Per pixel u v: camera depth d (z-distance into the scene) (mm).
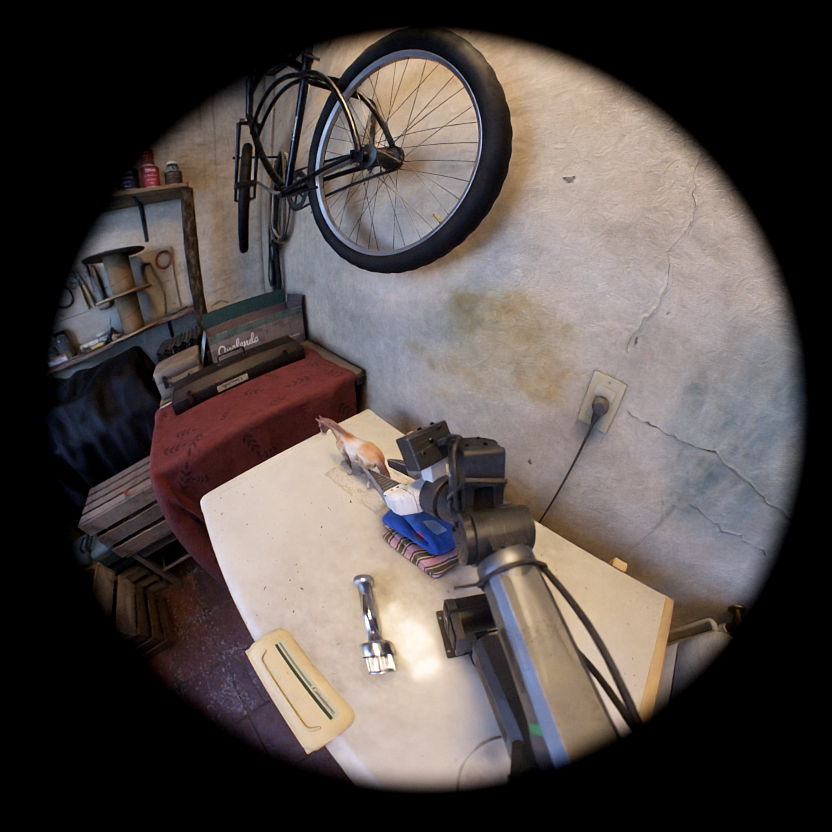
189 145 613
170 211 774
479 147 291
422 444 332
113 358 639
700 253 198
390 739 167
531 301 483
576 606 144
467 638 226
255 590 353
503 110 216
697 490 319
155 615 553
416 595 403
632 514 462
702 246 190
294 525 502
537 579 172
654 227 237
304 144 704
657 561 419
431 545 449
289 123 698
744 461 227
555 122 234
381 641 288
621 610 319
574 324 438
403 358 844
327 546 473
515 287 493
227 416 731
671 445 356
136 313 796
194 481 603
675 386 322
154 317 1019
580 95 175
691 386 295
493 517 230
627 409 416
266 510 520
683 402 316
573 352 464
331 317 1077
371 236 709
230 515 484
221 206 1026
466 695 234
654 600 312
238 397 829
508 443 679
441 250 474
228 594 896
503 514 233
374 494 600
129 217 595
